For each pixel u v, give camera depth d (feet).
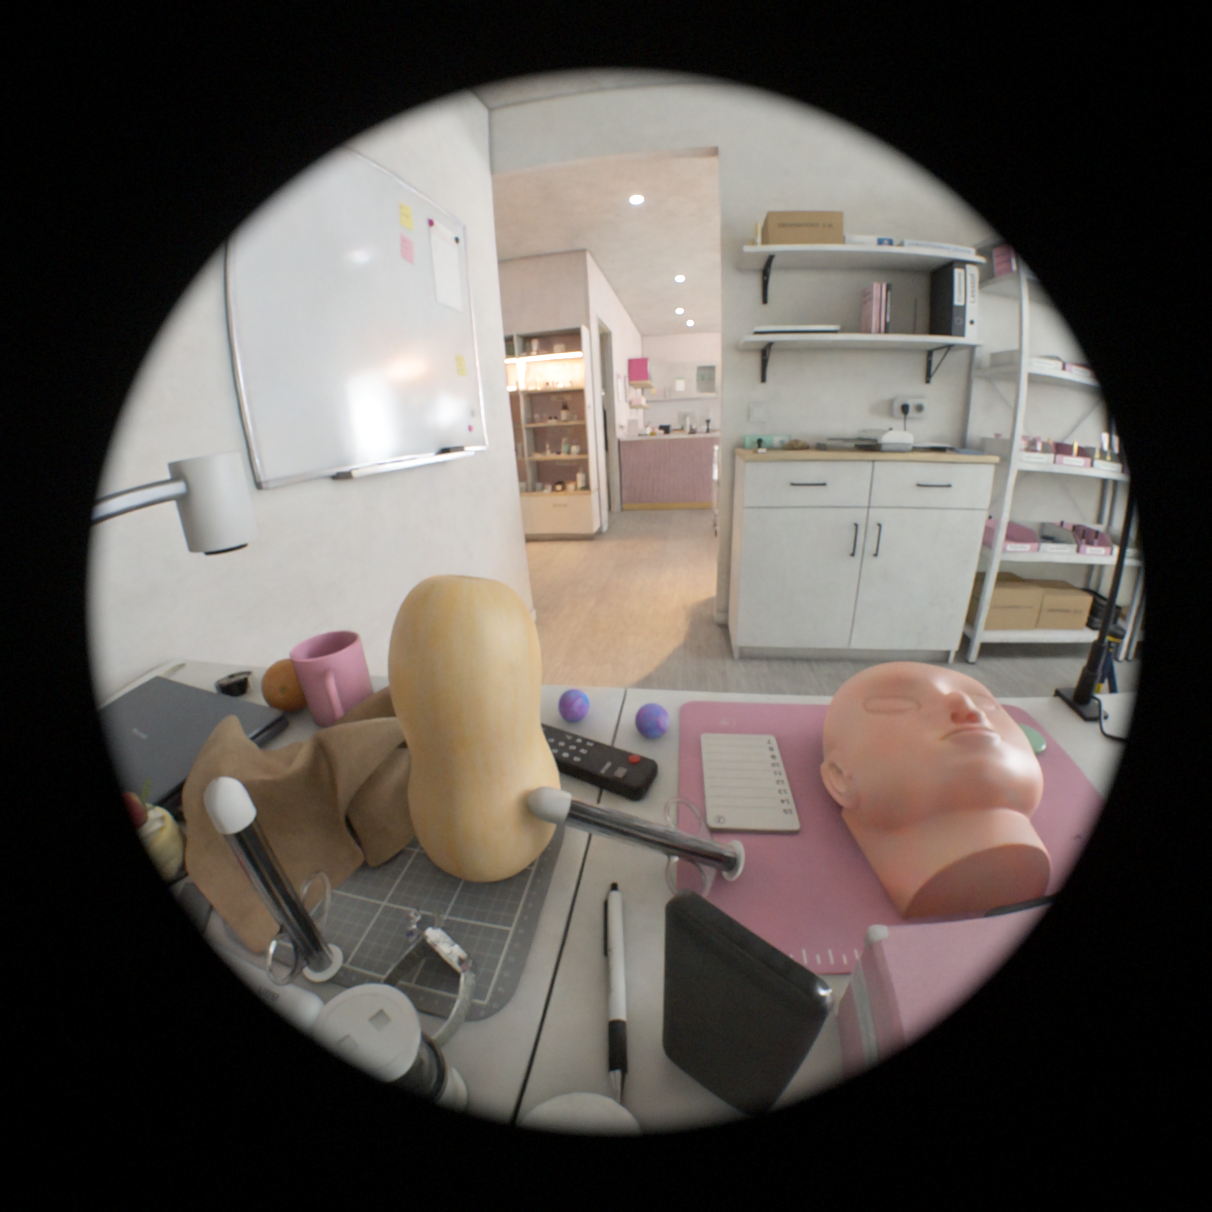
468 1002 0.779
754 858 1.096
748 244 6.099
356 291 3.718
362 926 0.945
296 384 3.186
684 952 0.541
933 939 0.616
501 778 0.933
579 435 14.551
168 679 1.909
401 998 0.570
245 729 1.551
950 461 5.435
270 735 1.607
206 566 2.608
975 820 0.908
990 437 5.976
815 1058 0.671
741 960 0.474
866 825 1.082
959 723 1.029
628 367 21.502
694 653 7.268
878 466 5.650
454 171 5.176
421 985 0.828
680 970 0.561
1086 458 5.240
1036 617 6.244
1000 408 6.270
